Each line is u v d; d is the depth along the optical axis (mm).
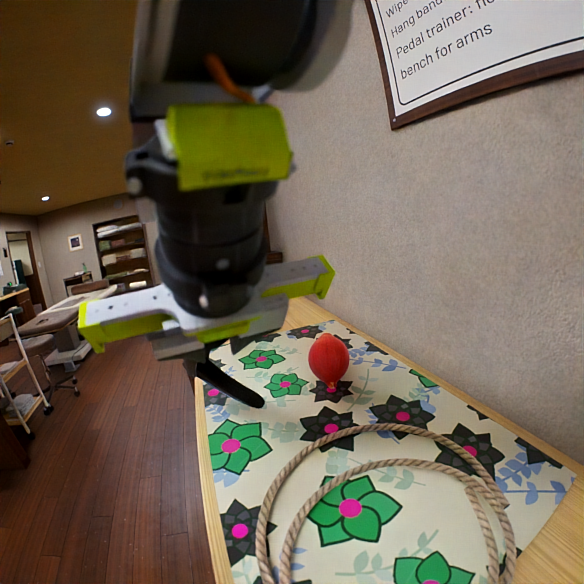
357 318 641
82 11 598
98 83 1295
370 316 584
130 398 1690
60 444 1150
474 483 190
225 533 188
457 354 359
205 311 149
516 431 243
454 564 125
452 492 196
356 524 189
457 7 171
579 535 89
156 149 86
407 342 475
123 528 727
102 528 702
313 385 428
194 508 876
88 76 1164
